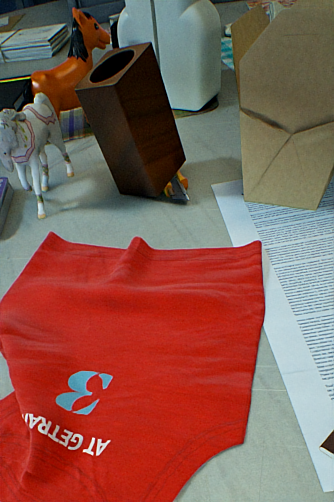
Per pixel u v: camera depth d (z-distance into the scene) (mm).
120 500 251
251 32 331
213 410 278
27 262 407
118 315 342
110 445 274
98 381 306
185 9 453
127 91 341
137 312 338
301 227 377
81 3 812
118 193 456
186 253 376
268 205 404
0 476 273
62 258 399
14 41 758
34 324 346
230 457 259
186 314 327
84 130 556
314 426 263
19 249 422
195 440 267
